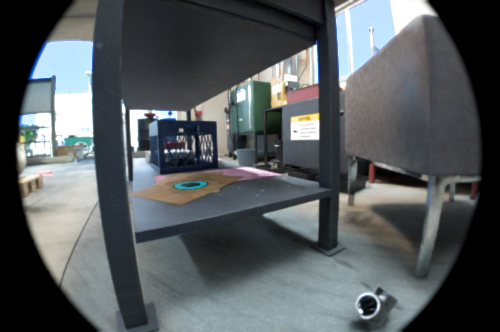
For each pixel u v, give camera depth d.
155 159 1.145
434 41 0.421
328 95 0.638
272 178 0.854
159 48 0.656
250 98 3.104
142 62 0.766
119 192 0.352
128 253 0.362
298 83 2.747
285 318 0.411
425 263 0.480
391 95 0.609
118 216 0.352
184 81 1.069
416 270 0.491
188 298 0.476
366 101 0.809
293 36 0.613
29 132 48.344
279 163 2.186
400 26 1.743
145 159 1.892
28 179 1.385
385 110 0.654
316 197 0.620
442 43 0.416
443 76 0.423
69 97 8.082
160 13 0.460
